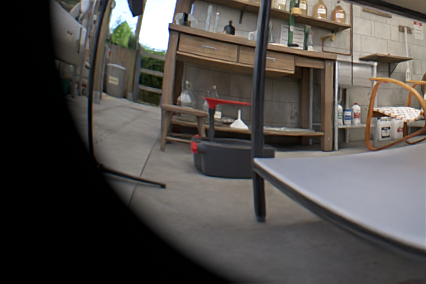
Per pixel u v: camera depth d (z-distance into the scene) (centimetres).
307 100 268.8
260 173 61.1
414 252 21.6
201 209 56.9
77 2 203.5
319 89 293.5
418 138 301.8
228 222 53.4
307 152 206.4
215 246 37.3
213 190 78.0
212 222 50.2
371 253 44.8
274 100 259.0
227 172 100.3
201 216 51.8
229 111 227.4
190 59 191.1
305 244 48.5
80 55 179.3
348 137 293.7
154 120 230.1
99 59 210.9
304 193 41.9
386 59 341.8
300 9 261.5
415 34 414.8
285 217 66.1
